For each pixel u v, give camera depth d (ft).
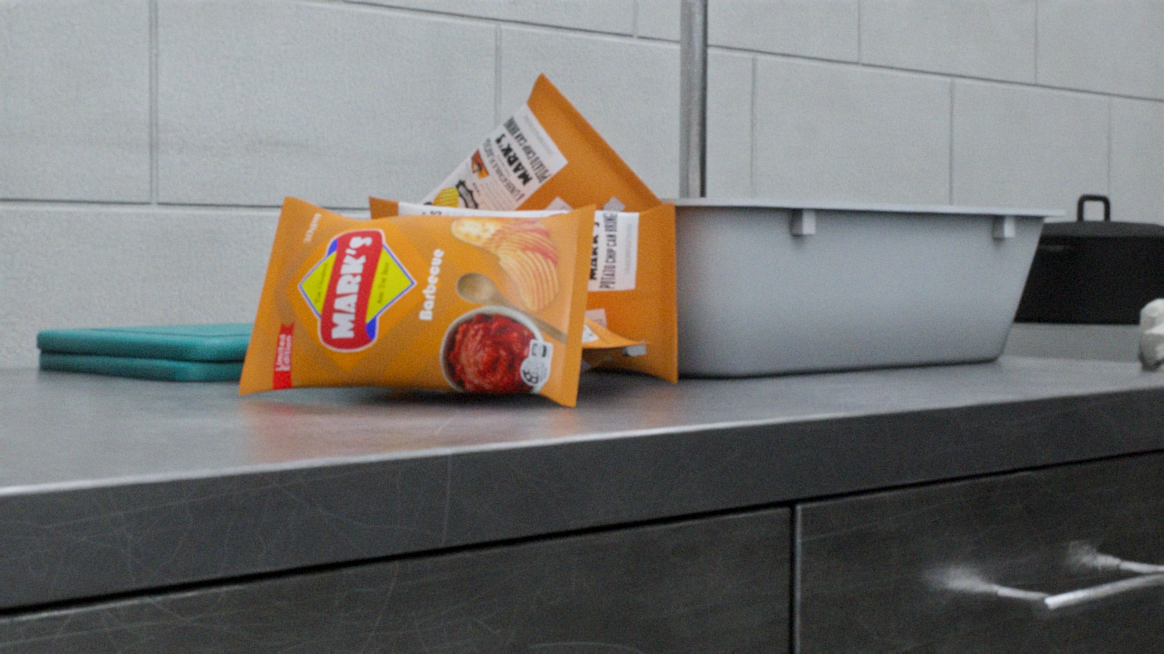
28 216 5.031
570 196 3.443
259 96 5.533
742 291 3.549
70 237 5.120
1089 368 4.025
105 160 5.186
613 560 2.584
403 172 5.923
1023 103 8.382
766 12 7.125
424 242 3.023
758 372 3.647
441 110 6.023
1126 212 9.045
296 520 2.160
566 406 2.950
